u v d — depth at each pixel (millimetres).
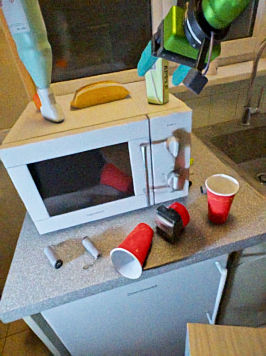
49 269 512
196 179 721
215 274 633
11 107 807
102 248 543
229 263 672
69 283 478
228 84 964
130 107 554
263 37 1016
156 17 890
